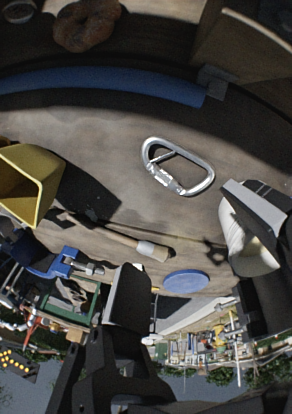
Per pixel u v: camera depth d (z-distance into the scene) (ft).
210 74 0.415
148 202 0.808
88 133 0.616
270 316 0.602
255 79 0.301
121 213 0.866
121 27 0.330
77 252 1.088
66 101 0.527
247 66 0.249
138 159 0.677
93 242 1.042
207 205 0.787
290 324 0.470
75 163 0.706
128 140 0.628
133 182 0.747
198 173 0.689
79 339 3.745
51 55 0.390
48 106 0.535
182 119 0.556
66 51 0.384
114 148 0.653
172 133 0.595
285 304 0.579
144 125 0.586
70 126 0.597
